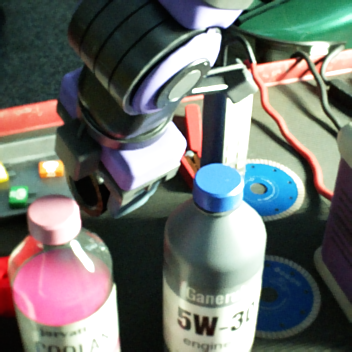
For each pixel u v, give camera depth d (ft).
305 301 2.454
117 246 2.631
